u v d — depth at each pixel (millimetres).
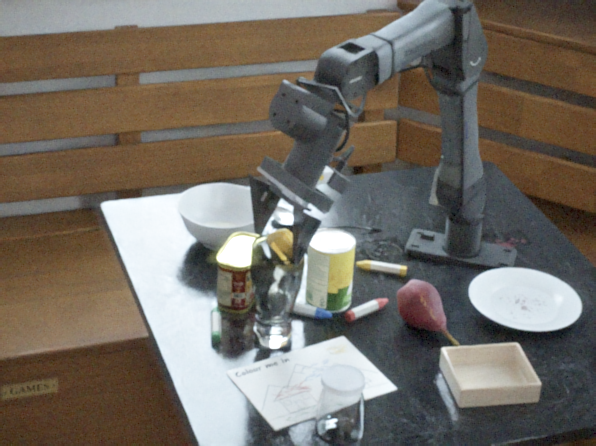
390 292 2175
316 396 1909
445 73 2077
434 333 2077
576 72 2866
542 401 1939
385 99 3042
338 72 1881
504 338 2078
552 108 2908
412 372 1981
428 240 2311
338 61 1888
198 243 2273
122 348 2527
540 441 1872
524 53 2903
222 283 2071
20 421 2584
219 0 2875
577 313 2120
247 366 1963
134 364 2619
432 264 2262
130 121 2848
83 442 2656
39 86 2818
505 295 2177
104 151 2848
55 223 2892
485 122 2992
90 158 2842
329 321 2088
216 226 2299
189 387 1913
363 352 2019
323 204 1914
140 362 2622
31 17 2748
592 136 2890
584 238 2988
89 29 2802
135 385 2641
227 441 1811
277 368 1963
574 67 2863
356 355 2006
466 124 2127
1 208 2907
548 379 1988
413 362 2004
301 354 1999
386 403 1910
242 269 2053
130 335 2536
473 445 1839
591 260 2903
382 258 2269
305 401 1897
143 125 2861
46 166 2814
